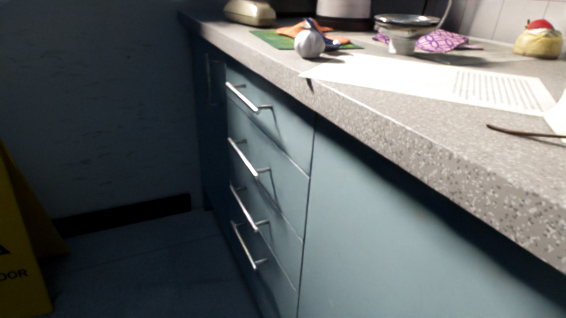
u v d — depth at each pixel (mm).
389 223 408
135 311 1158
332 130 491
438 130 299
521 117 342
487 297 302
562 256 205
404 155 312
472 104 371
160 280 1281
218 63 1001
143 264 1348
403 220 385
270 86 673
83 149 1344
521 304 275
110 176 1437
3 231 1031
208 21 968
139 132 1408
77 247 1414
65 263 1334
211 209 1683
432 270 357
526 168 242
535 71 552
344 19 907
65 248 1347
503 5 797
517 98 401
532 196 215
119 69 1275
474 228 303
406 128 304
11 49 1115
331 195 523
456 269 328
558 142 288
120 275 1294
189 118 1473
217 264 1366
